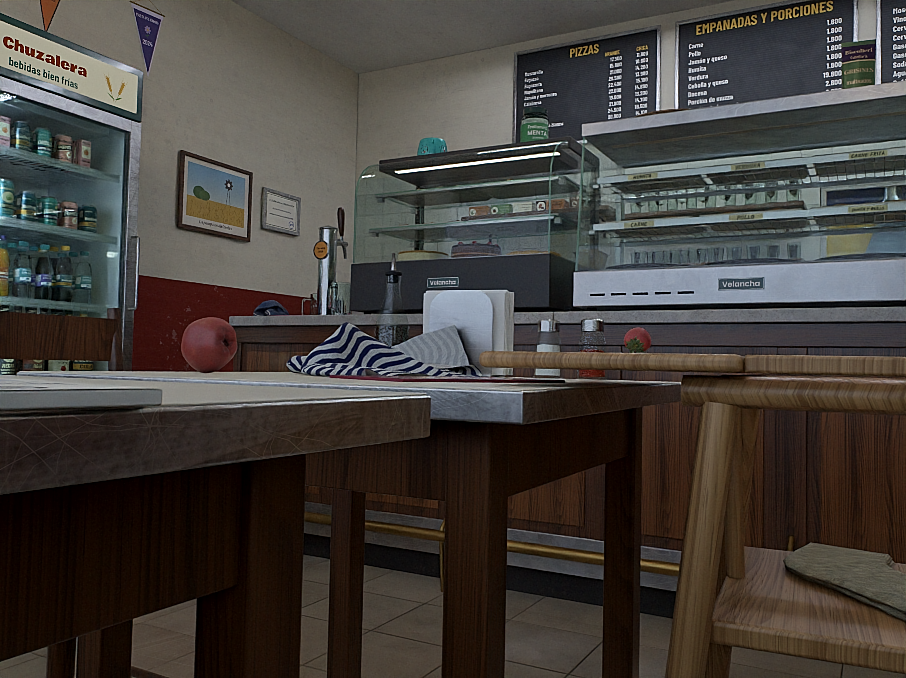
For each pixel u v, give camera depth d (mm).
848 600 690
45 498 308
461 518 643
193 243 4340
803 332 2197
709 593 609
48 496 309
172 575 363
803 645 599
